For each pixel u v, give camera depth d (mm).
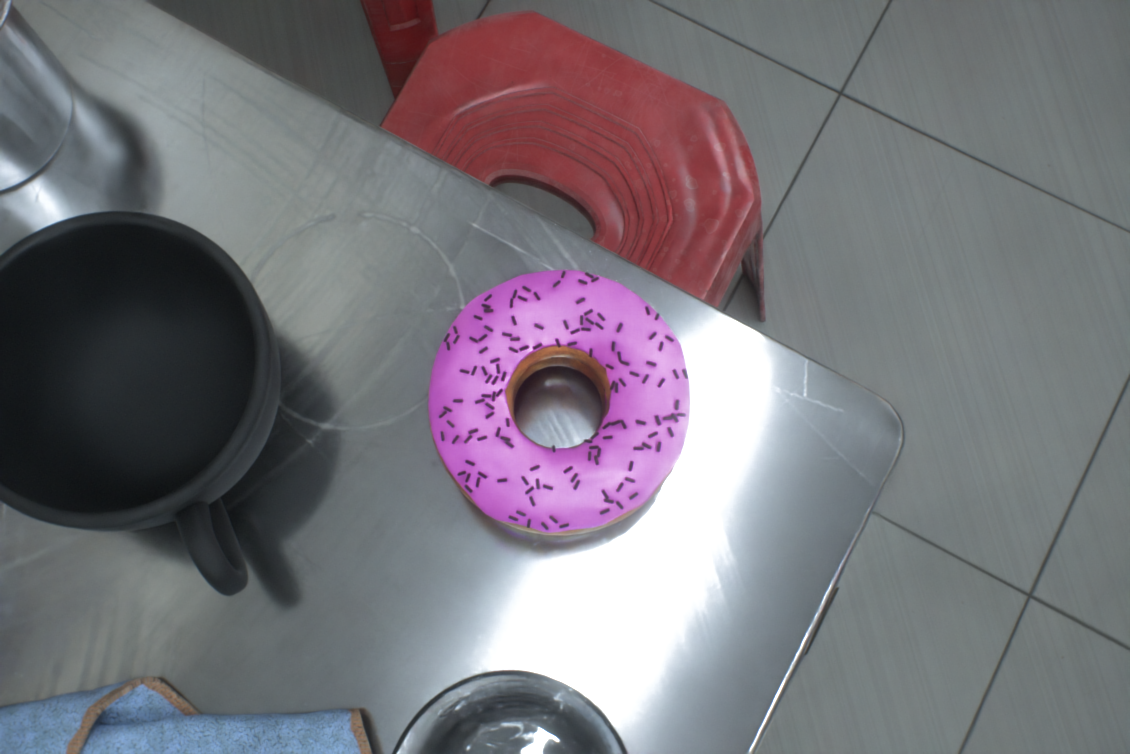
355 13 1431
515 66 924
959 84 1404
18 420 516
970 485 1298
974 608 1268
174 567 539
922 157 1383
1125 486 1296
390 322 564
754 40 1419
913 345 1333
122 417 546
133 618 534
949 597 1271
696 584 535
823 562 537
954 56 1412
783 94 1403
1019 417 1314
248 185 580
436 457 549
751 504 543
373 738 522
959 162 1382
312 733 506
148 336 551
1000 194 1372
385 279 569
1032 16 1422
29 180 582
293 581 537
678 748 520
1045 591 1272
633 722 522
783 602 533
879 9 1426
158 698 522
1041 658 1257
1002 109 1396
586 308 491
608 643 530
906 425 1313
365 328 564
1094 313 1340
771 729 1242
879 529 1287
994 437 1309
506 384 490
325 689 526
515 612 533
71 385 541
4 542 542
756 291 1274
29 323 519
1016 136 1389
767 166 1383
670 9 1431
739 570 537
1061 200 1372
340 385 557
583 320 491
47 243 492
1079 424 1312
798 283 1351
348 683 527
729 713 523
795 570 536
